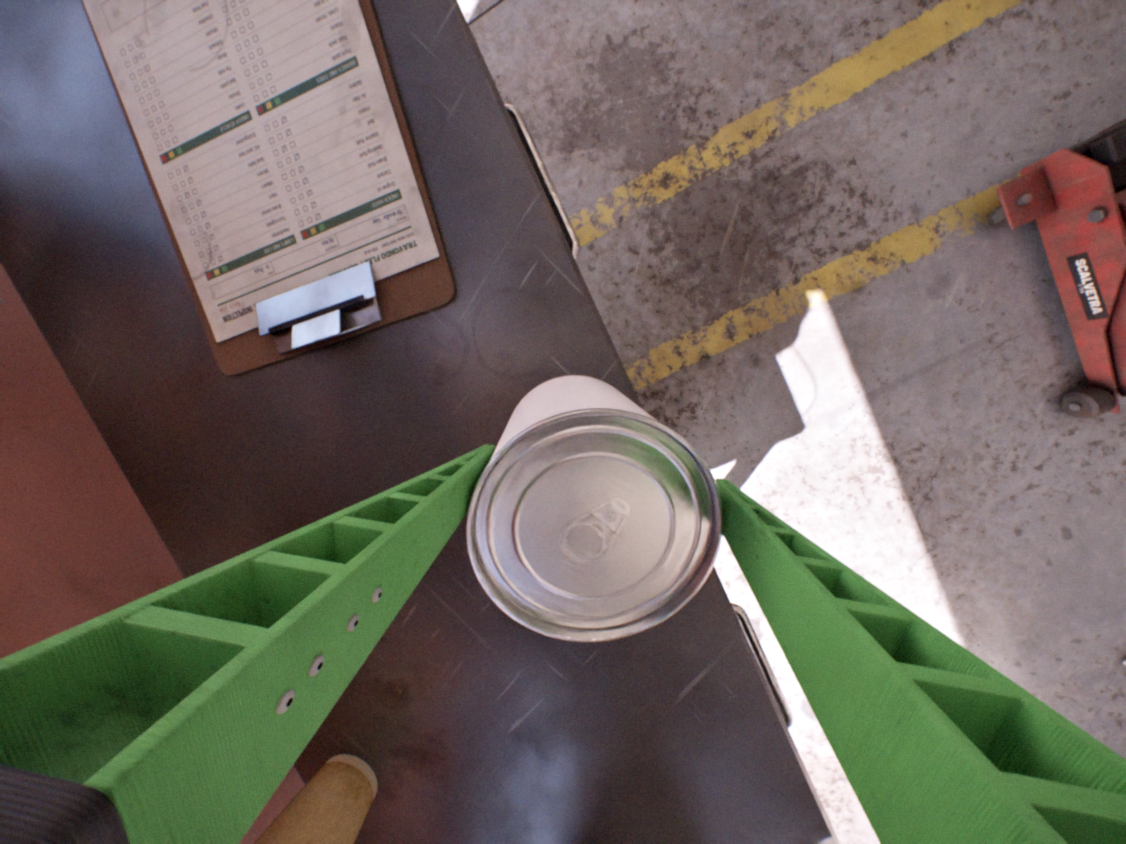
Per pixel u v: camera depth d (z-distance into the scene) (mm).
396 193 275
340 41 264
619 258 1088
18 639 342
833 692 60
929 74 930
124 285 321
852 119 964
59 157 311
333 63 267
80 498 417
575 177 1071
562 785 338
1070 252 883
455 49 260
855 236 1002
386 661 343
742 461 1126
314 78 270
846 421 1072
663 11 984
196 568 356
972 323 996
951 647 57
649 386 1130
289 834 293
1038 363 990
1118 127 809
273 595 59
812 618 68
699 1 970
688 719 312
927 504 1076
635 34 1000
